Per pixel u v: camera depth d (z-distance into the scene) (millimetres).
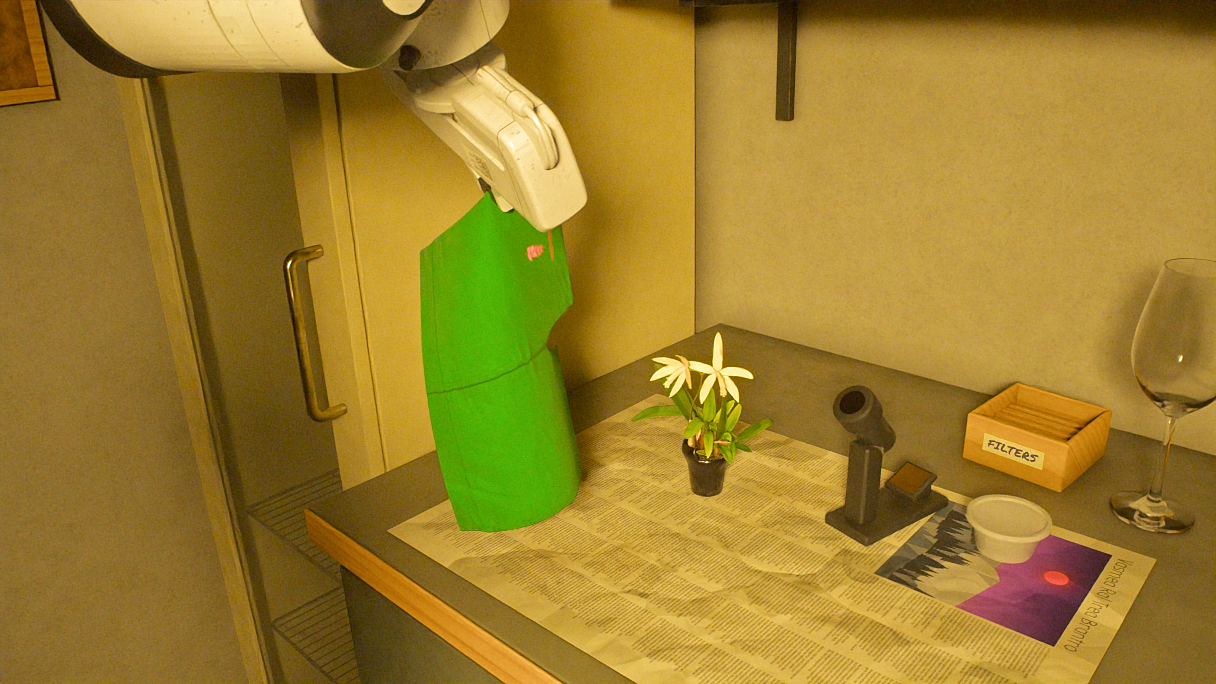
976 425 876
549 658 648
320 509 849
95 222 1228
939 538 766
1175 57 810
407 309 926
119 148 1228
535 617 689
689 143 1194
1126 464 871
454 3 470
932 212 1021
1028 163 932
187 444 1399
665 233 1200
